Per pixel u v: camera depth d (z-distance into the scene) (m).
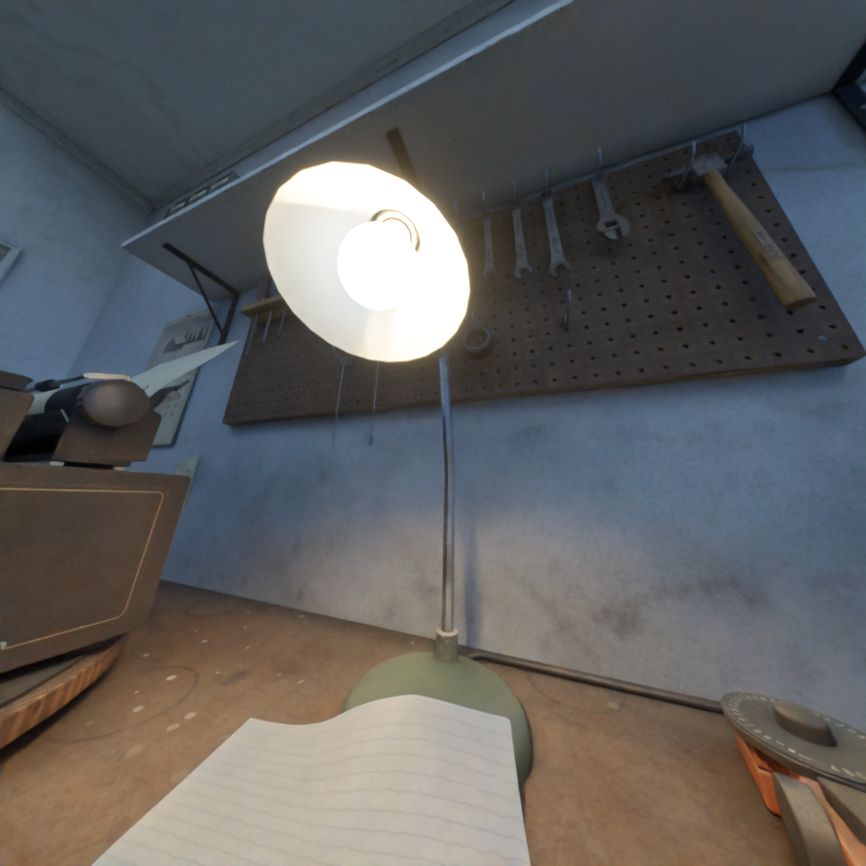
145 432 0.275
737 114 0.425
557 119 0.436
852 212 0.345
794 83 0.393
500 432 0.415
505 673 0.290
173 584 0.537
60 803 0.159
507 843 0.141
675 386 0.353
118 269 1.317
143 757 0.188
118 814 0.155
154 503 0.275
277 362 0.626
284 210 0.172
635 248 0.407
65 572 0.221
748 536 0.287
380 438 0.489
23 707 0.180
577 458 0.367
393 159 0.494
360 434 0.507
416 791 0.158
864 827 0.111
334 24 0.881
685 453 0.328
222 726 0.215
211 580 0.523
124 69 0.987
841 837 0.125
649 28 0.351
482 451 0.416
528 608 0.334
